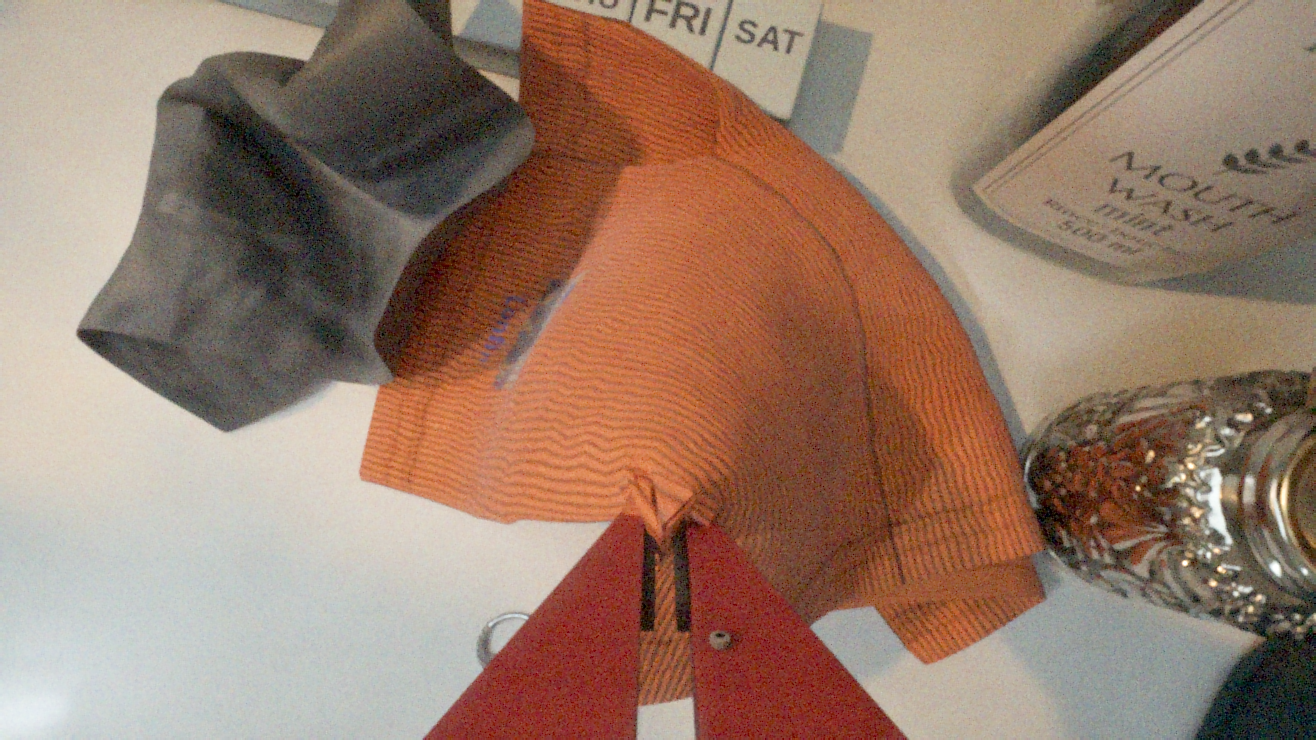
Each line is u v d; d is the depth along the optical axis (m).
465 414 0.249
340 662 0.251
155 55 0.272
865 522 0.240
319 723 0.249
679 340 0.180
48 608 0.251
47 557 0.253
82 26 0.272
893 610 0.254
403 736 0.249
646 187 0.246
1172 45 0.164
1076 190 0.220
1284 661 0.244
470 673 0.252
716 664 0.103
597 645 0.107
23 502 0.254
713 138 0.257
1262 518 0.175
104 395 0.259
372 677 0.251
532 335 0.244
